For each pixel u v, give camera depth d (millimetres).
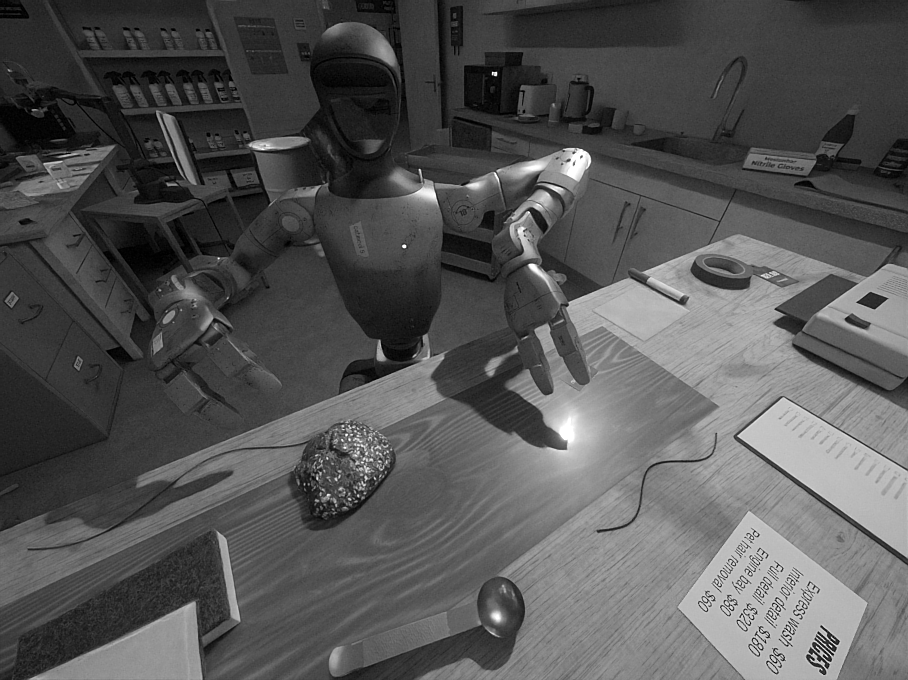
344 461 381
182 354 363
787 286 732
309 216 540
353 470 378
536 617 307
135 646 245
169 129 2222
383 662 284
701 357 564
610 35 2131
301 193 535
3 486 1307
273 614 308
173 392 356
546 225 529
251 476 408
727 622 303
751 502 384
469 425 462
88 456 1403
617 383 520
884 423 464
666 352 574
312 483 377
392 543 352
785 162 1315
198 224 3265
